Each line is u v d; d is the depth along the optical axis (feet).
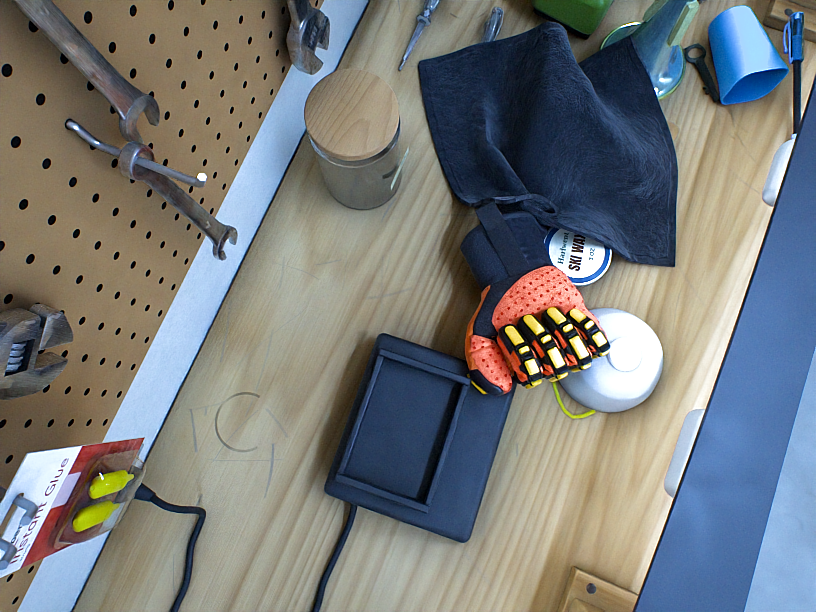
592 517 2.116
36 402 1.295
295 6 1.574
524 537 2.104
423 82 2.411
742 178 2.346
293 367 2.216
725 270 2.279
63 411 1.409
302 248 2.299
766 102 2.405
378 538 2.105
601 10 2.216
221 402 2.193
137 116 1.110
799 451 5.026
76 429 1.496
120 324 1.499
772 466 1.737
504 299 1.982
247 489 2.137
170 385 2.130
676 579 1.682
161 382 2.047
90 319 1.365
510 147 2.309
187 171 1.515
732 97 2.401
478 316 1.989
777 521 4.924
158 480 2.143
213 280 2.126
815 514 4.933
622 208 2.307
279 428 2.175
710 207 2.325
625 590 2.019
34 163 1.023
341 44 2.415
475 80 2.375
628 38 2.168
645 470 2.145
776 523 4.921
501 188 2.280
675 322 2.242
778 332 1.809
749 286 1.843
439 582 2.078
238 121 1.672
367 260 2.290
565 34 2.182
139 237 1.425
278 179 2.340
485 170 2.294
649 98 2.252
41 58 0.951
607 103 2.291
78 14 0.987
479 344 1.968
